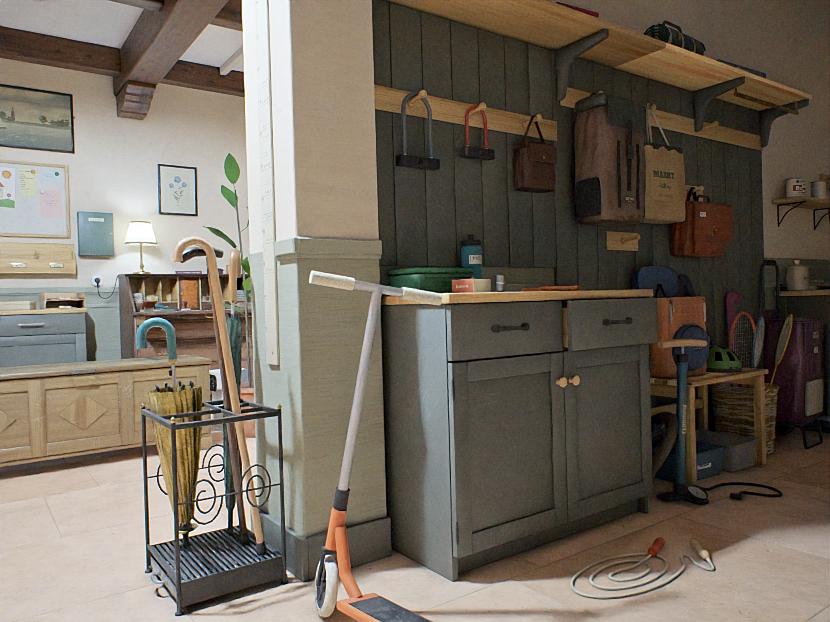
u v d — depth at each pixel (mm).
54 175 4929
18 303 4465
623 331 2119
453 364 1744
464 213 2294
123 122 5230
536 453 1938
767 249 3602
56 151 4930
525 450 1911
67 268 4910
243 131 5816
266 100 1920
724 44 3356
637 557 1896
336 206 1878
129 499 2622
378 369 1958
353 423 1586
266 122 1925
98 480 2930
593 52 2609
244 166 5819
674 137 3054
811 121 3933
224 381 1829
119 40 4779
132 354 4819
